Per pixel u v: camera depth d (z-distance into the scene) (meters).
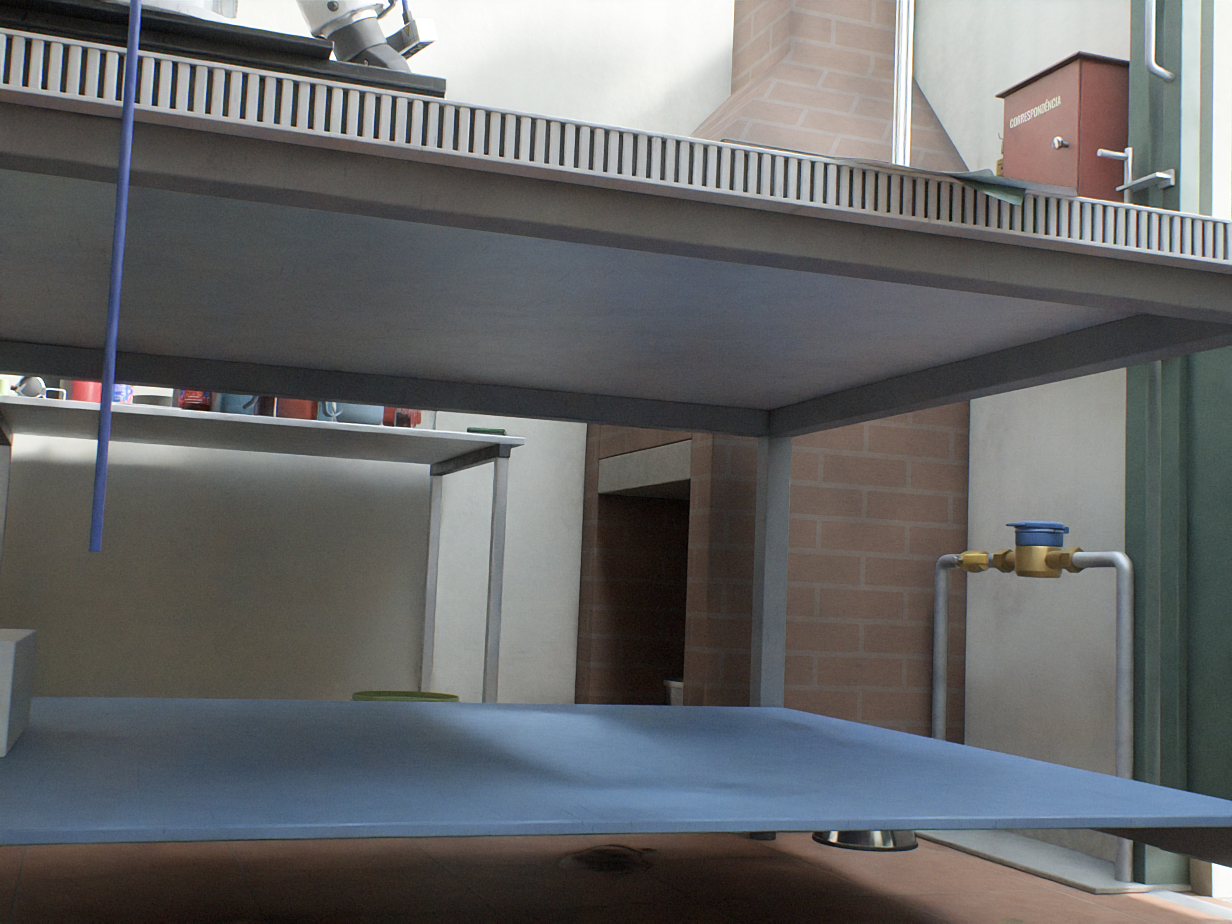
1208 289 1.380
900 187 1.233
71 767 1.382
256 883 1.981
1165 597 2.203
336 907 1.854
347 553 3.147
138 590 2.986
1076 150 2.442
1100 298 1.350
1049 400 2.640
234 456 3.076
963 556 2.597
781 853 2.387
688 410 2.526
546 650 3.293
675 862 2.264
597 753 1.684
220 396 2.540
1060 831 2.525
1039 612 2.623
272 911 1.818
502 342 1.993
